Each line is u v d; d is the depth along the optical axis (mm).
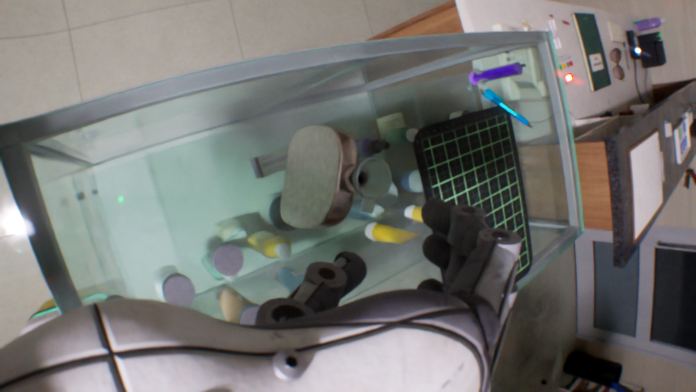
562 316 2647
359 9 1609
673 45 1656
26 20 927
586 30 1245
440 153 528
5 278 918
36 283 966
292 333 71
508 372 2288
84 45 1029
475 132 567
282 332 70
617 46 1487
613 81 1424
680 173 1092
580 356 2695
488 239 134
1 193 911
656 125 890
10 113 917
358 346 70
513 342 2288
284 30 1428
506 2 984
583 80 1240
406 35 1095
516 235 139
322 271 167
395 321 77
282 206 402
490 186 588
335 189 314
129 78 1128
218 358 57
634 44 1560
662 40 1696
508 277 123
